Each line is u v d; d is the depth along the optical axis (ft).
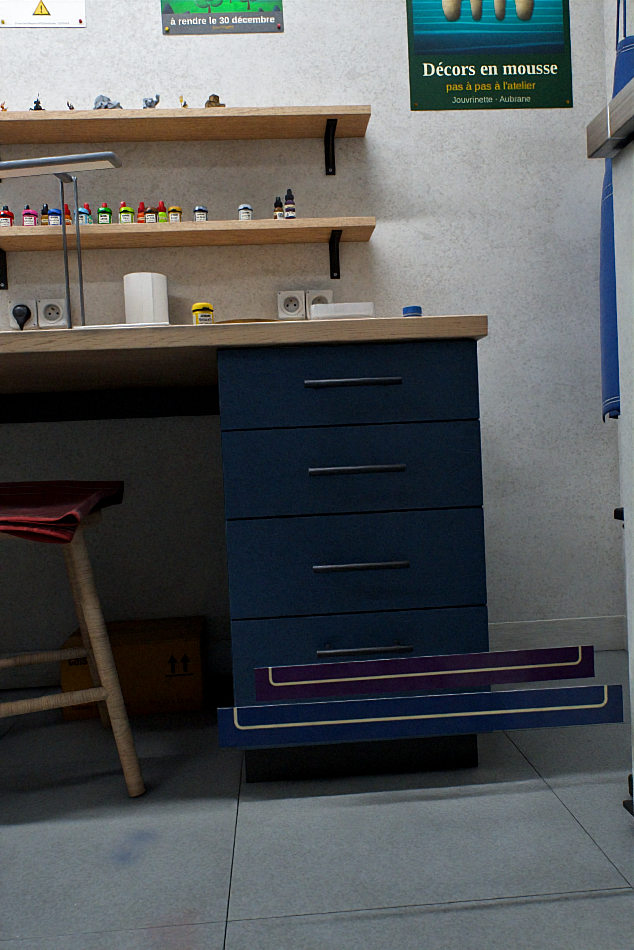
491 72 6.051
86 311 5.905
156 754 4.487
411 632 3.839
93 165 4.980
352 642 3.821
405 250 6.051
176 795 3.934
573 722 2.477
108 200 5.893
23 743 4.763
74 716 5.143
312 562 3.797
